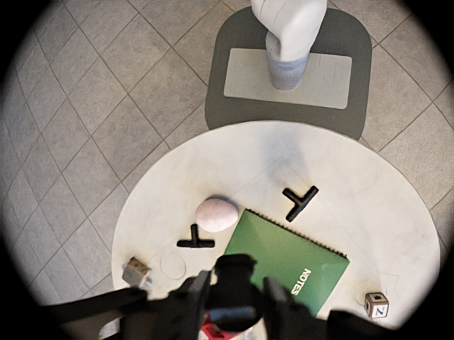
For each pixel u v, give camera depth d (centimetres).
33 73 127.4
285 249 37.2
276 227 37.6
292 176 38.1
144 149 104.5
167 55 101.6
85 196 114.0
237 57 61.9
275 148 38.8
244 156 40.2
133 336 6.9
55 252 121.4
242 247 39.1
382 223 34.4
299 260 36.7
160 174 44.4
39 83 125.1
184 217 43.1
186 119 99.1
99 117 111.4
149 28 104.2
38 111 124.7
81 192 114.7
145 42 104.7
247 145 40.0
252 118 61.9
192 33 98.5
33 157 125.8
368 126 80.8
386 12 77.7
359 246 35.3
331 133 36.5
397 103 77.9
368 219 35.0
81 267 115.8
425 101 75.0
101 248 111.6
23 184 129.0
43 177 123.1
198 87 97.7
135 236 45.9
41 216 124.2
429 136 74.8
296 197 36.6
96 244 112.4
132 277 42.9
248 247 38.8
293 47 34.0
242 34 62.6
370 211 34.9
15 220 133.0
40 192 124.0
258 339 39.5
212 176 41.7
